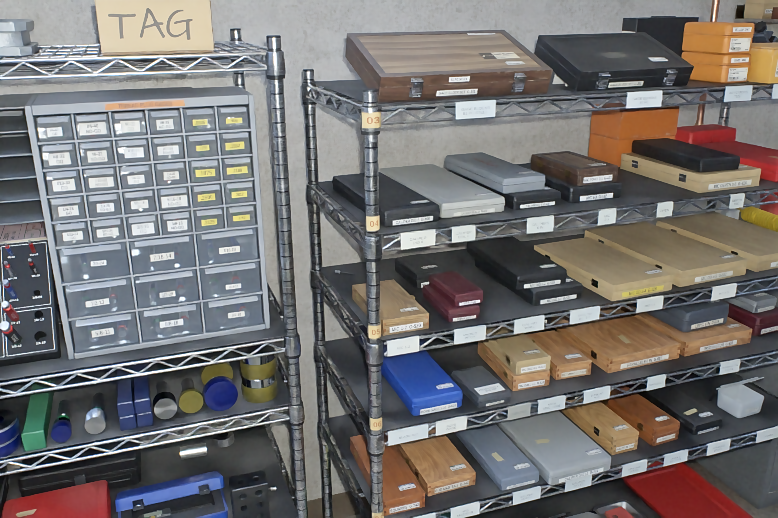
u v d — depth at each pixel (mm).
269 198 1980
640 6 2185
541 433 1774
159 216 1331
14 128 1399
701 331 1787
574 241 1825
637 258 1740
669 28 1728
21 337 1335
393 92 1265
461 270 1740
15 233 1493
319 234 1728
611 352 1684
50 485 1679
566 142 2247
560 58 1428
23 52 1203
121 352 1383
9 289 1307
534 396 1573
